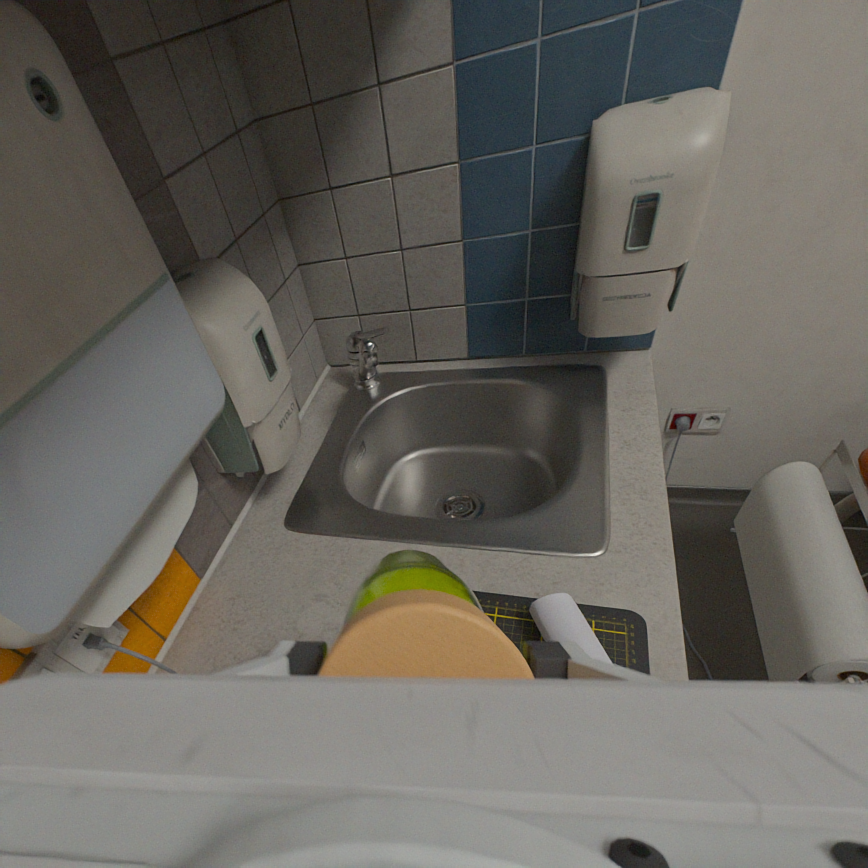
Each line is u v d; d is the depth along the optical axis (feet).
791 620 3.016
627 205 1.819
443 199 2.284
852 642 2.639
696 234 1.872
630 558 1.768
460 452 3.060
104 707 0.301
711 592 4.537
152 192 1.738
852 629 2.675
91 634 1.621
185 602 2.113
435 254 2.486
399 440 3.036
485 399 2.775
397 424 2.958
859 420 4.087
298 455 2.672
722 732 0.236
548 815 0.198
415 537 2.067
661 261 1.932
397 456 3.102
